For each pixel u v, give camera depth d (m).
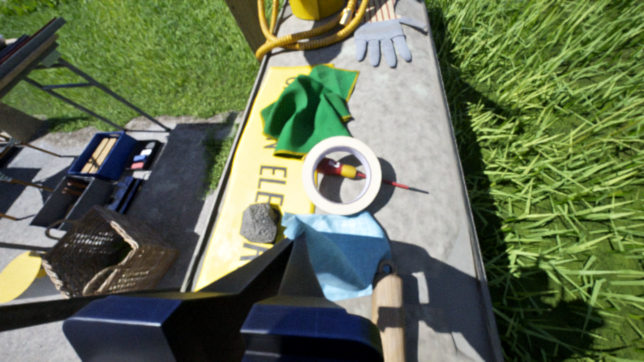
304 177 0.252
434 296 0.226
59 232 1.471
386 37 0.412
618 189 0.553
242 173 0.321
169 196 1.472
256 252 0.262
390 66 0.376
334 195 0.283
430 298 0.226
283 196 0.293
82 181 1.601
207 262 0.266
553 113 0.671
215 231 0.284
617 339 0.435
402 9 0.463
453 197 0.270
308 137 0.330
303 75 0.332
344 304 0.233
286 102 0.333
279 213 0.282
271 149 0.334
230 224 0.285
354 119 0.339
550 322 0.462
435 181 0.275
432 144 0.302
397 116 0.329
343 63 0.407
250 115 0.377
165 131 1.791
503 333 0.466
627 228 0.514
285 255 0.097
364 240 0.242
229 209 0.296
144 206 1.465
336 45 0.437
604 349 0.431
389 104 0.343
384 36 0.416
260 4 0.493
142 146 1.742
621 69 0.702
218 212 0.312
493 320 0.207
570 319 0.459
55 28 1.094
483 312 0.212
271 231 0.254
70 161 1.795
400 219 0.256
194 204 1.411
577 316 0.459
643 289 0.462
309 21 0.497
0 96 0.936
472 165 0.639
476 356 0.200
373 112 0.340
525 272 0.506
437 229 0.246
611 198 0.546
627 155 0.584
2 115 1.876
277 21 0.528
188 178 1.520
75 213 1.374
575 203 0.554
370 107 0.346
